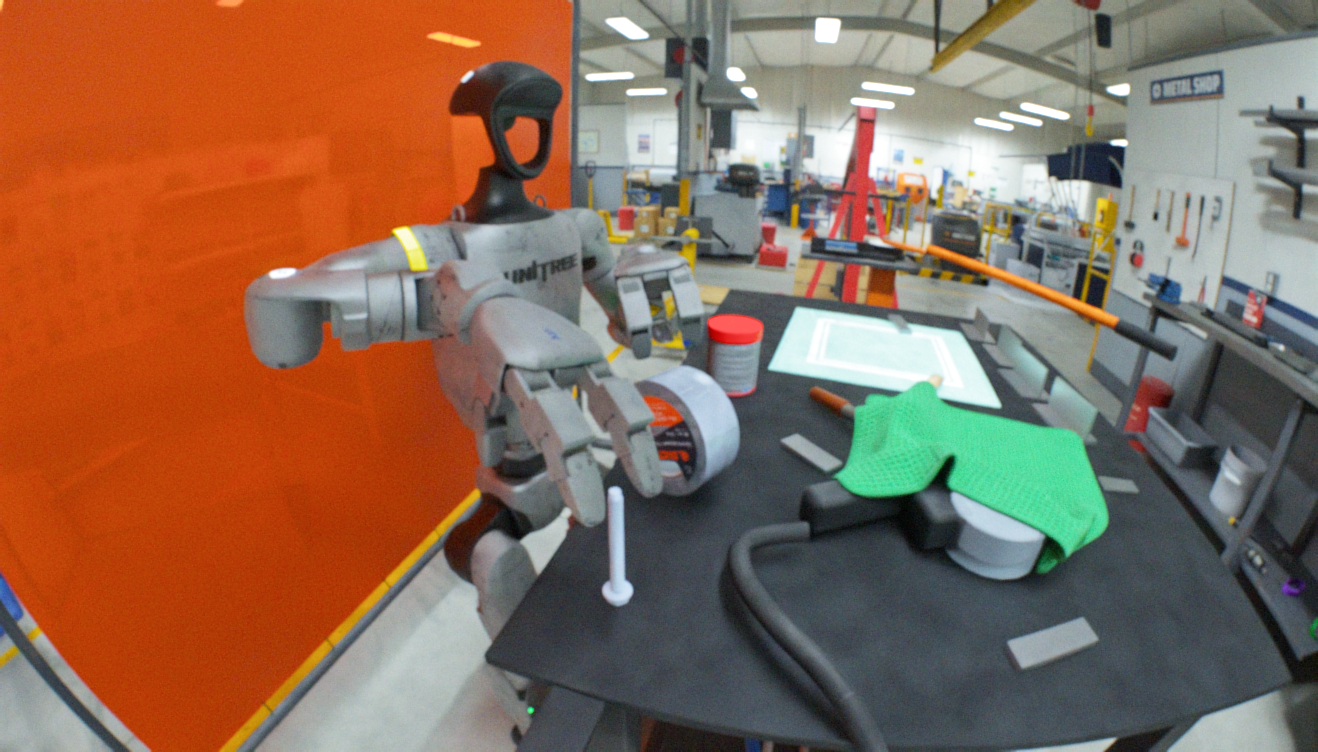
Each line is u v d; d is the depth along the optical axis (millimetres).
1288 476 902
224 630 545
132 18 302
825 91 13773
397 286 369
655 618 346
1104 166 4460
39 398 285
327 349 793
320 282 330
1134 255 2364
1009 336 858
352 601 858
